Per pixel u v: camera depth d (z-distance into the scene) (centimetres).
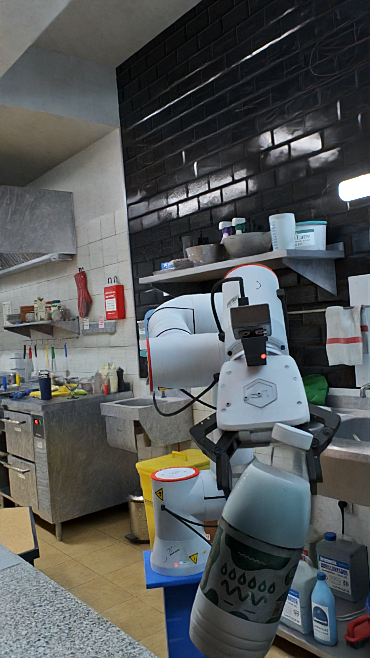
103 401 378.7
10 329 517.0
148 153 360.5
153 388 79.1
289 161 270.8
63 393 394.8
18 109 341.4
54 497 353.5
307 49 257.6
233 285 73.8
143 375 382.9
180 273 278.9
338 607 228.8
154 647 231.2
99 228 415.4
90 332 432.1
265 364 63.2
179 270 279.5
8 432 400.5
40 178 488.4
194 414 341.7
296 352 275.1
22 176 484.9
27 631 90.9
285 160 272.4
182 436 337.0
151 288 368.7
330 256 242.4
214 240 316.6
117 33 339.1
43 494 359.8
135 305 385.0
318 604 204.1
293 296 274.2
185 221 335.7
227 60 298.6
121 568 309.9
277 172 276.7
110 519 391.4
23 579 110.5
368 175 228.3
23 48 269.6
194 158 325.2
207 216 319.9
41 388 375.5
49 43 344.5
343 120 245.8
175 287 316.5
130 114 373.6
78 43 347.3
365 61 235.1
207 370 78.1
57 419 356.9
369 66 233.6
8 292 564.9
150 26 334.1
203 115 317.1
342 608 227.8
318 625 204.7
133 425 322.2
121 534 361.2
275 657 218.0
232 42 294.8
